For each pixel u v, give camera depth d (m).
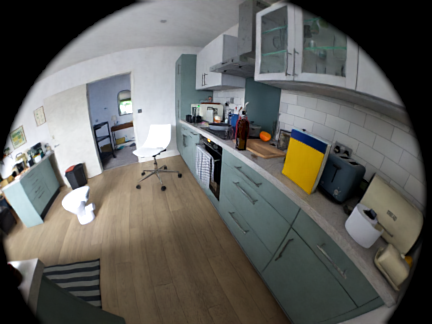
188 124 1.785
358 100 0.390
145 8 0.449
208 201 1.960
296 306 0.645
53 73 0.826
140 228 1.533
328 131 0.753
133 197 1.976
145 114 2.420
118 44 1.062
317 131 0.843
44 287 0.194
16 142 0.975
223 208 1.436
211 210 1.824
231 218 1.316
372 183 0.398
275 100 1.106
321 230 0.491
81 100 1.522
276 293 0.840
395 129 0.286
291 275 0.691
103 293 0.865
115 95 3.008
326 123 0.743
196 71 1.772
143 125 2.543
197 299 0.977
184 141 2.161
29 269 0.172
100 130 3.435
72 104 1.433
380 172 0.462
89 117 1.877
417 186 0.227
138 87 2.003
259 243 0.968
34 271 0.179
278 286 0.814
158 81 2.087
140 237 1.434
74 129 1.732
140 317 0.784
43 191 1.408
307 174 0.549
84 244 1.230
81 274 0.934
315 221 0.481
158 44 1.479
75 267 0.967
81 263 1.025
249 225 1.056
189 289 1.045
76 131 1.784
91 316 0.363
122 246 1.311
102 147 3.481
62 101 1.244
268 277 0.917
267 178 0.712
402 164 0.304
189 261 1.263
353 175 0.405
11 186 0.709
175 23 0.883
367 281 0.263
